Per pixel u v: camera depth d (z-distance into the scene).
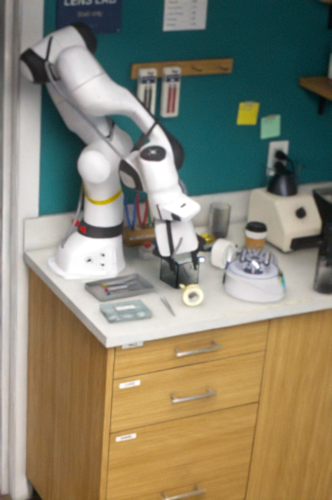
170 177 2.770
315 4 3.322
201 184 3.484
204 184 3.488
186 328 2.959
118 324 2.932
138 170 2.799
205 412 3.175
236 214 3.568
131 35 3.133
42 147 3.199
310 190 3.642
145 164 2.752
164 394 3.080
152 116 2.862
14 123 3.146
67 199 3.318
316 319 3.177
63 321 3.182
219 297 3.094
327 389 3.334
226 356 3.105
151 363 3.008
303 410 3.335
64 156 3.242
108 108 2.829
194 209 2.802
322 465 3.492
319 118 3.541
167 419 3.129
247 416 3.251
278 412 3.296
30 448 3.654
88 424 3.147
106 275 3.175
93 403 3.085
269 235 3.411
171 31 3.177
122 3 3.071
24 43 3.006
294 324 3.151
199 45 3.236
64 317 3.170
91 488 3.214
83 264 3.171
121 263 3.218
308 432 3.391
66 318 3.157
